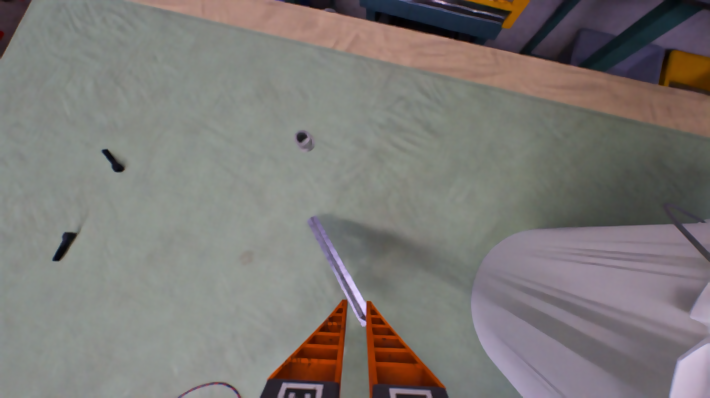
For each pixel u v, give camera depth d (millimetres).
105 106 461
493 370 364
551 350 207
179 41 473
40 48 487
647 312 152
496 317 299
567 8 986
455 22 608
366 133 427
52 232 430
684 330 132
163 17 483
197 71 462
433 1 574
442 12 593
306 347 122
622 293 172
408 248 395
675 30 980
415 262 392
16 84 478
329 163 422
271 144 433
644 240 196
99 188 438
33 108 468
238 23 473
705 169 389
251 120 442
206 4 483
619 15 994
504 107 421
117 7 492
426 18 623
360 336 380
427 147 418
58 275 419
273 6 474
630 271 178
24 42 491
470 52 439
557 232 307
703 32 956
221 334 391
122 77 468
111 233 425
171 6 486
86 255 421
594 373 167
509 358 273
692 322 131
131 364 392
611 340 163
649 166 394
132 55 474
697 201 383
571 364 186
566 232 293
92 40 484
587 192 393
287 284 397
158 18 483
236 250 409
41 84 475
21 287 419
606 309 175
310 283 395
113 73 470
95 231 427
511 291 283
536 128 413
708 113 402
